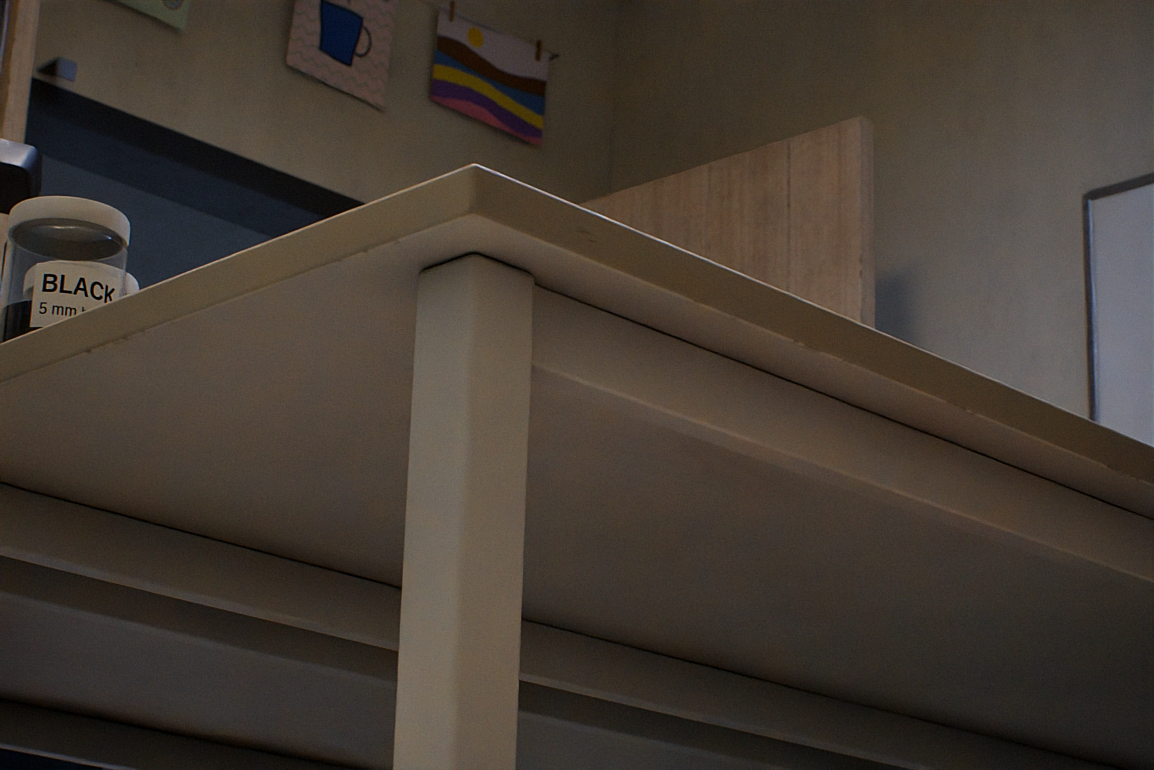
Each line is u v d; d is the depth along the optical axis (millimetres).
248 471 1516
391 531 1636
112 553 1607
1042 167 4633
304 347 1298
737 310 1238
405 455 1473
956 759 2197
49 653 2036
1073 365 4478
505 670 1122
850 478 1347
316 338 1284
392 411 1395
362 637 1750
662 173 5346
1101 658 1930
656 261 1202
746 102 5220
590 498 1547
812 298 4388
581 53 5468
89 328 1319
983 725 2194
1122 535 1524
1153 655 1917
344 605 1737
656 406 1244
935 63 4878
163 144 4592
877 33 5005
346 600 1739
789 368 1305
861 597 1764
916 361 1336
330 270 1192
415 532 1142
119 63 4558
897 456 1376
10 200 1792
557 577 1736
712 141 5263
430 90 5116
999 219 4676
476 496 1130
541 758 2408
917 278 4783
